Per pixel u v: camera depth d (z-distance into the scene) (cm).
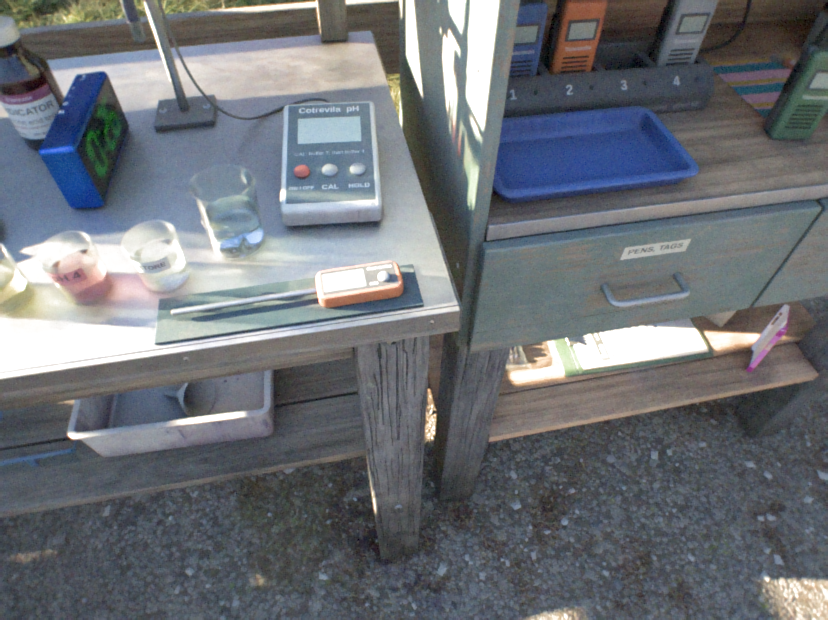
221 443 94.3
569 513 123.3
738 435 135.8
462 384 85.2
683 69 71.0
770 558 117.4
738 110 74.5
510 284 64.8
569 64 69.2
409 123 87.1
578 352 113.8
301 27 99.3
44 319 47.8
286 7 96.7
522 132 68.3
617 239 62.4
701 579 114.7
